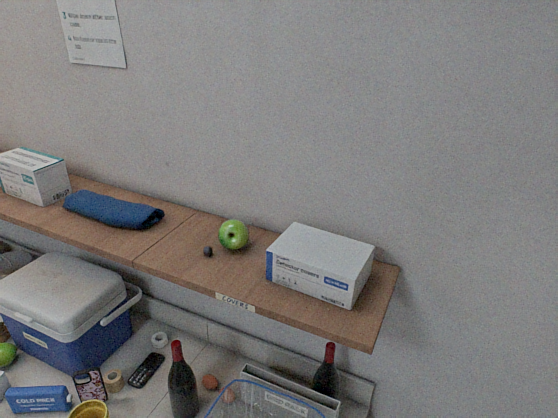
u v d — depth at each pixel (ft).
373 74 2.721
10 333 4.446
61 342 3.974
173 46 3.270
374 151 2.959
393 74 2.668
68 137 4.309
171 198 4.063
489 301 3.108
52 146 4.491
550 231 2.693
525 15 2.242
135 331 4.884
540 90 2.367
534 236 2.751
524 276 2.904
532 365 3.200
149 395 4.146
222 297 2.940
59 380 4.256
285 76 2.987
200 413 3.997
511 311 3.068
